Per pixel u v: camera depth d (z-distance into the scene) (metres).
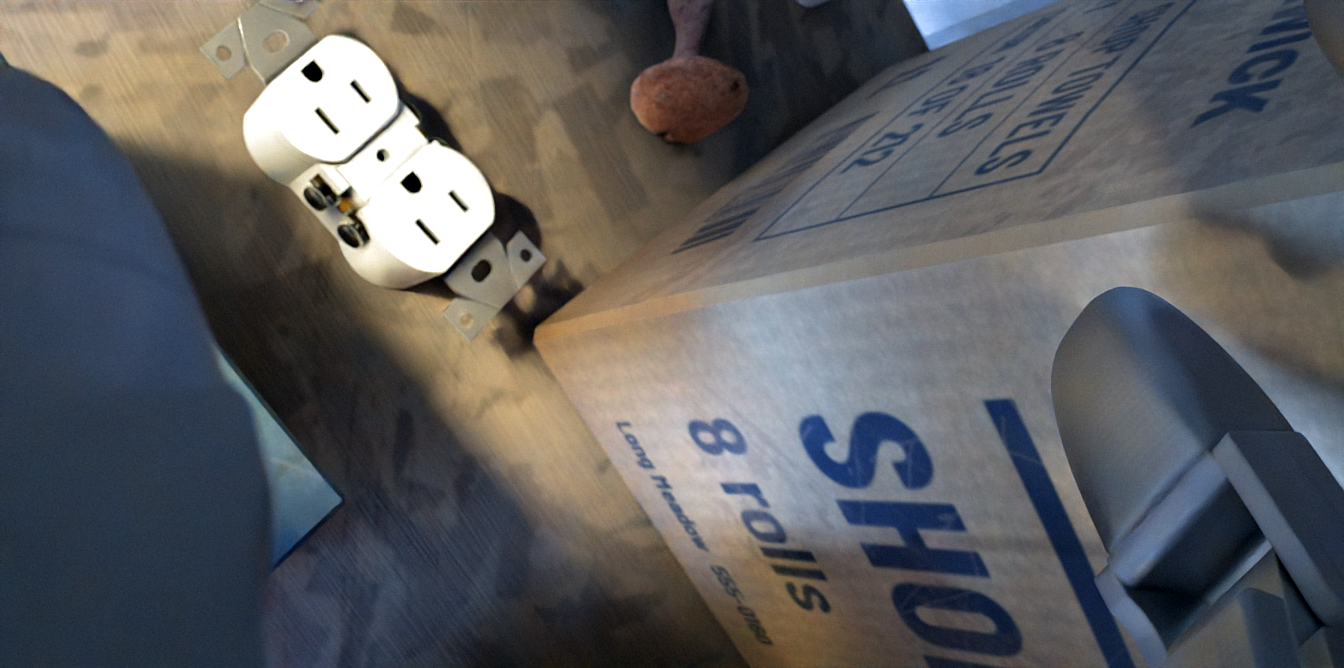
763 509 0.294
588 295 0.333
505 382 0.329
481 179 0.297
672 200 0.372
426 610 0.306
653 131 0.363
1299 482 0.104
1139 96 0.209
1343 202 0.138
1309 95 0.163
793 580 0.305
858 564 0.277
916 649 0.280
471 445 0.320
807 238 0.251
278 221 0.295
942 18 0.719
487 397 0.325
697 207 0.371
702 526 0.325
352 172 0.279
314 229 0.300
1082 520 0.210
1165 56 0.223
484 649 0.314
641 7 0.374
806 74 0.415
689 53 0.362
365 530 0.299
